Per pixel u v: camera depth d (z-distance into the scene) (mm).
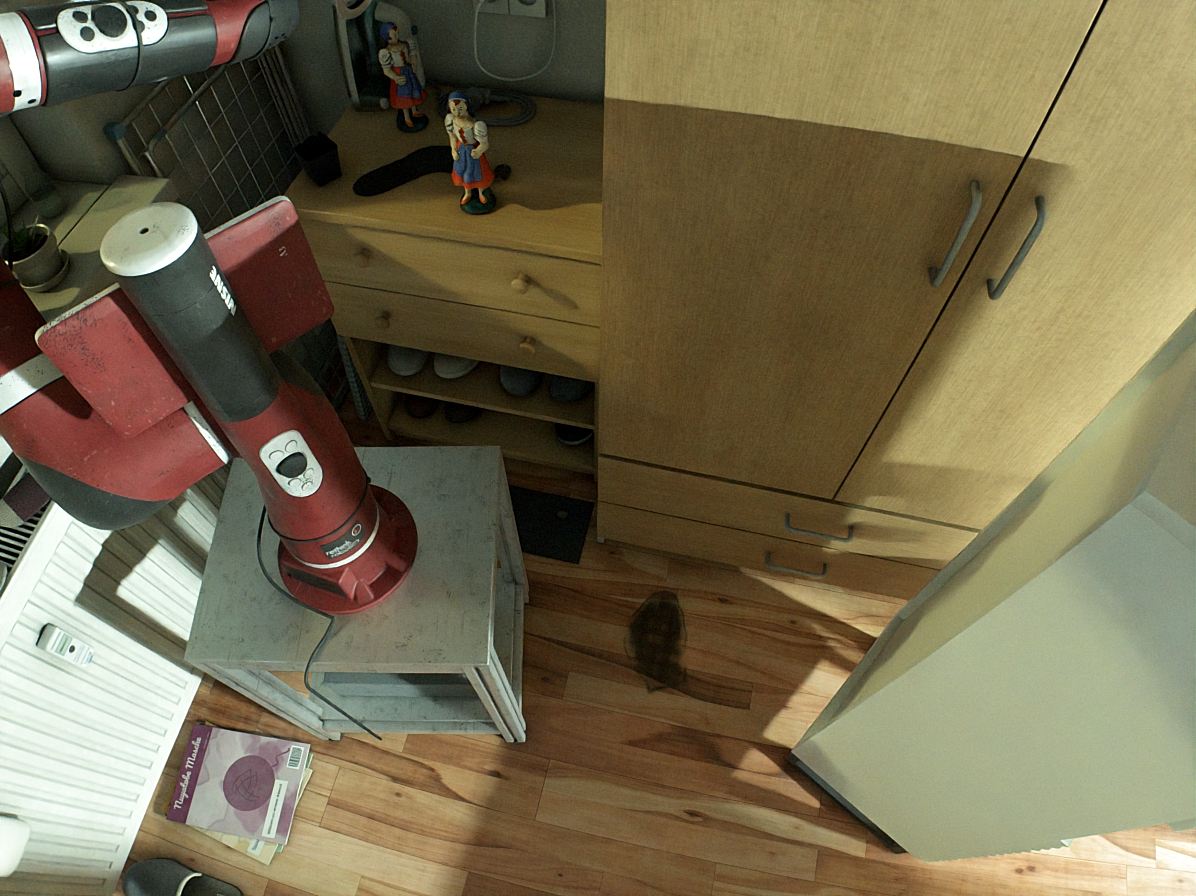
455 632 998
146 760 1278
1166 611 522
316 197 1227
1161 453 495
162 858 1354
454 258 1253
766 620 1672
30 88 565
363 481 932
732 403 1161
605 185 857
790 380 1082
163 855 1368
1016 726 776
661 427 1263
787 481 1318
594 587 1709
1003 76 632
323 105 1532
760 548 1572
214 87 1287
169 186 1099
